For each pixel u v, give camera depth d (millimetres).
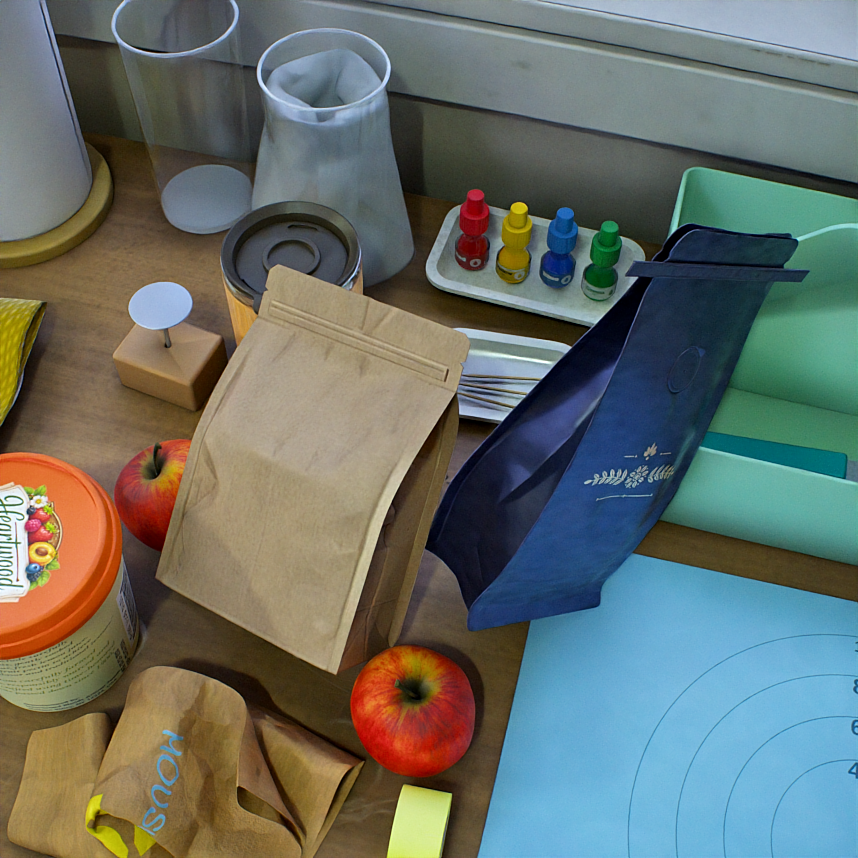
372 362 593
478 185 870
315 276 673
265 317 625
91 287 802
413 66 779
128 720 564
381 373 590
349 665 583
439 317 793
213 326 783
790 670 644
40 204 793
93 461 717
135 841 546
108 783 539
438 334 575
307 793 582
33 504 568
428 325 578
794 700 634
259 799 566
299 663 642
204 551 602
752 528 678
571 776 606
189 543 607
